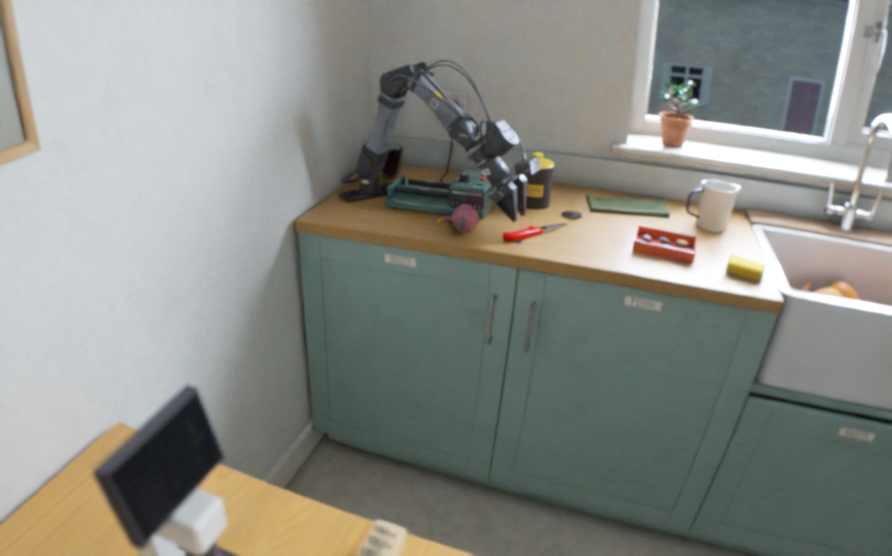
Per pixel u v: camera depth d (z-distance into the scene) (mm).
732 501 1349
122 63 1036
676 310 1240
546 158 1813
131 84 1067
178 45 1158
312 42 1637
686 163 1602
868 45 1304
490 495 1823
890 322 1001
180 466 631
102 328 1112
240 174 1440
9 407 937
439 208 1622
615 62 1602
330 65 1757
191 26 1181
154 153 1160
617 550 1556
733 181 1530
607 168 1723
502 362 1547
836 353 1094
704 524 1417
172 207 1238
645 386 1361
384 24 1920
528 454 1636
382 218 1649
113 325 1138
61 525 915
